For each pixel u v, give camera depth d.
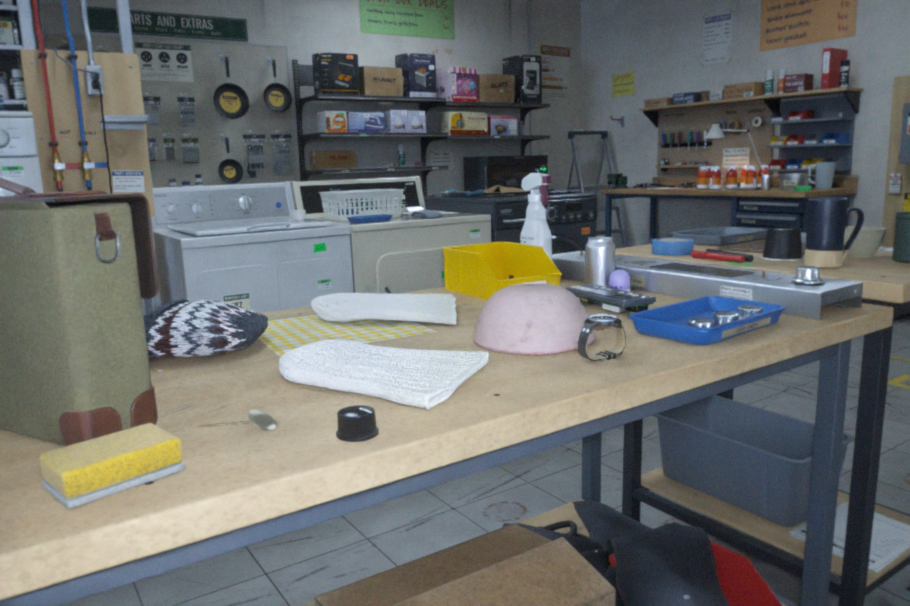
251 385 0.956
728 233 2.237
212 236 2.632
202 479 0.665
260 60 5.647
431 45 6.530
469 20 6.720
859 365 3.849
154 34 5.194
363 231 2.993
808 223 1.561
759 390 3.492
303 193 3.475
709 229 2.214
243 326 1.131
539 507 2.374
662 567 1.451
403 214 3.505
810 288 1.263
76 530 0.574
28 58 2.518
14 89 4.504
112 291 0.733
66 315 0.698
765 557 1.726
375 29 6.188
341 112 5.674
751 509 1.879
